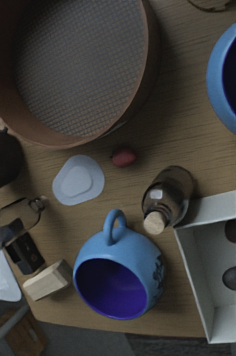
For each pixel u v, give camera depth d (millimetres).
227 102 178
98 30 255
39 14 271
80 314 400
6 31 278
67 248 363
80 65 277
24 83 309
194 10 219
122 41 250
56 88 295
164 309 334
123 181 300
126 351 1711
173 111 256
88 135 298
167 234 299
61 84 292
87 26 257
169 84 249
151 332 356
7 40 286
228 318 273
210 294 294
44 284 356
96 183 313
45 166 334
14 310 2046
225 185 258
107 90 271
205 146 254
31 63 298
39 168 339
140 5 186
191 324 326
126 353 1718
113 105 274
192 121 252
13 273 437
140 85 209
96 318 389
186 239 249
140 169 288
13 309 2065
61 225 354
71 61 275
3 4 247
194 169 265
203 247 284
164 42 238
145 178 288
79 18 257
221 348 1401
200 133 253
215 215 219
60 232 359
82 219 338
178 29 230
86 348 1868
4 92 291
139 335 1603
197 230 281
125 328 373
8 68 301
